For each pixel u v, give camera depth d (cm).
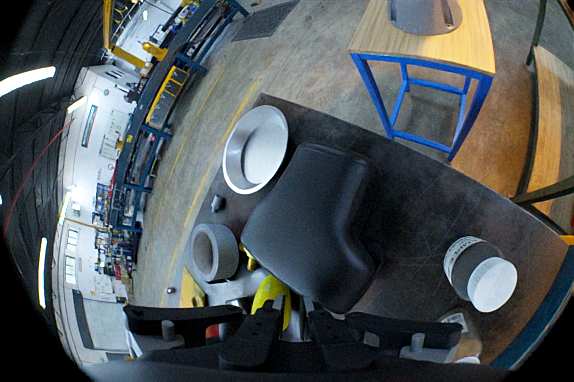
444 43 32.2
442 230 15.3
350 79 137.4
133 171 308.2
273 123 32.1
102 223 290.5
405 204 18.5
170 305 40.1
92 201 584.8
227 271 27.2
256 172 31.0
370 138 23.3
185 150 275.8
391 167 20.7
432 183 17.4
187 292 35.8
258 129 34.0
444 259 12.9
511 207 10.8
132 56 417.7
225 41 348.6
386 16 44.2
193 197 218.2
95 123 522.5
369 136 23.4
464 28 29.1
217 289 30.2
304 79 165.8
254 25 284.9
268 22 257.3
